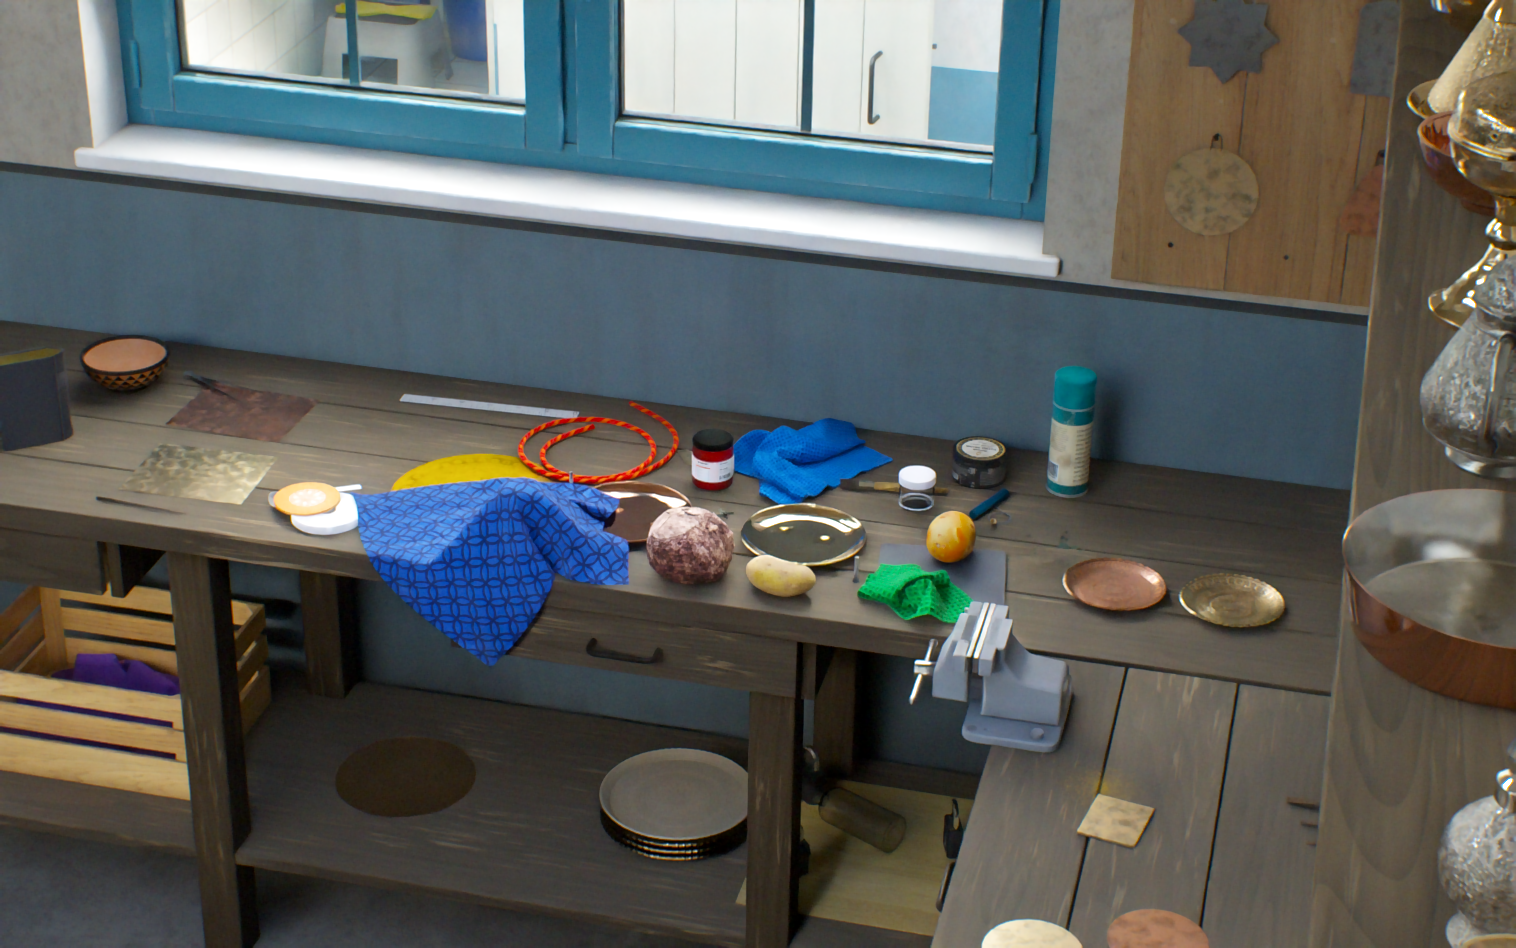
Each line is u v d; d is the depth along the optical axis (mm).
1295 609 3840
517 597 3905
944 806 4452
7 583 4922
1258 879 3266
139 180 4462
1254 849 3321
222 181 4401
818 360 4301
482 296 4401
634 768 4464
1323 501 4131
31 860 4651
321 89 4442
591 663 3943
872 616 3805
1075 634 3770
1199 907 3213
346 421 4325
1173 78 3923
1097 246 4094
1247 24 3854
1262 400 4142
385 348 4492
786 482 4109
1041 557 3963
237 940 4391
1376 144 3892
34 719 4443
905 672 4528
